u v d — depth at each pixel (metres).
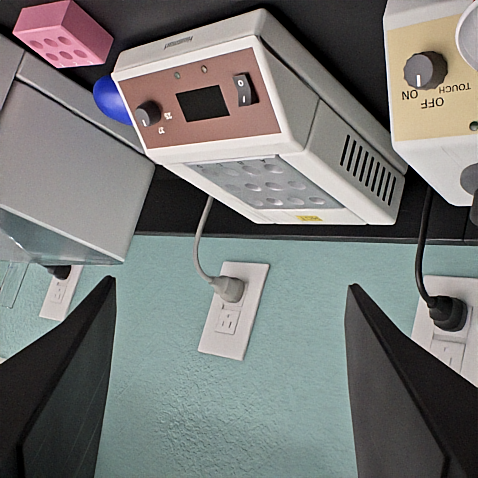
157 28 0.569
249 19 0.487
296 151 0.524
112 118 0.676
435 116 0.409
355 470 0.618
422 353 0.133
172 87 0.561
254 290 0.787
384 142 0.609
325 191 0.601
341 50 0.523
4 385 0.116
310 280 0.741
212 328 0.811
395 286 0.664
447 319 0.576
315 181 0.576
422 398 0.117
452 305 0.578
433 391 0.120
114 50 0.630
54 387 0.117
